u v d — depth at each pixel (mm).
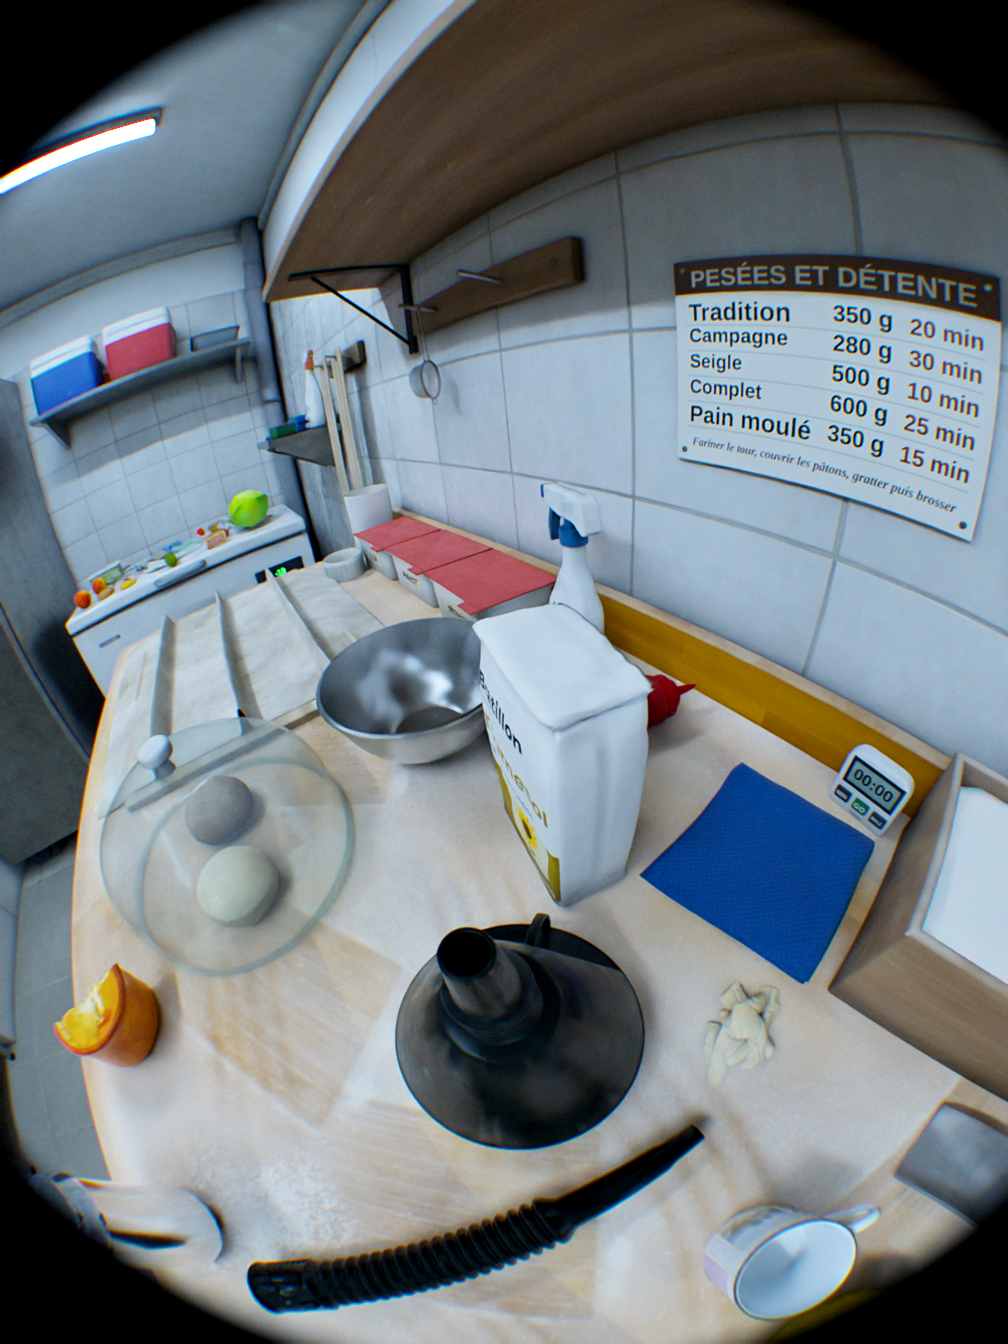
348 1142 163
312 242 404
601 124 203
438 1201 134
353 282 646
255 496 1606
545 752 224
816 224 189
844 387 255
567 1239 101
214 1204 92
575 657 239
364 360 911
